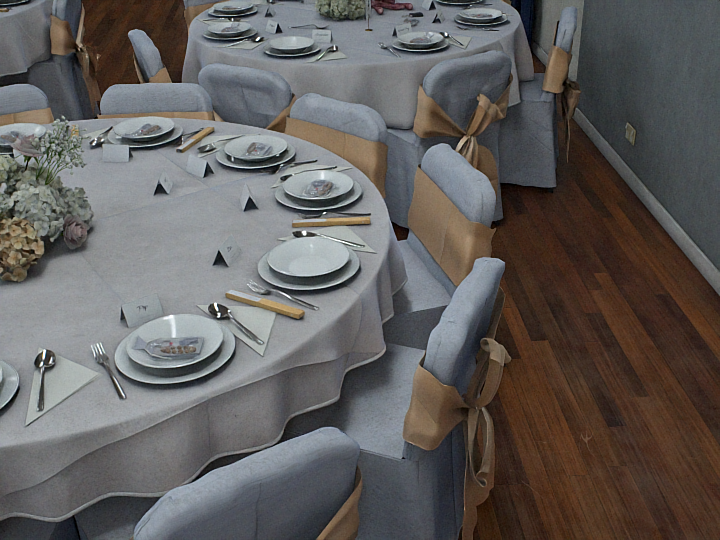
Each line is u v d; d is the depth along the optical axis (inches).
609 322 130.95
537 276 143.16
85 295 83.93
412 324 101.98
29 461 66.10
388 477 81.54
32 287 85.50
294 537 66.61
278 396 74.82
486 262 82.70
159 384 71.43
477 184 98.79
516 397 116.09
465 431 84.86
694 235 145.40
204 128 122.22
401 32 160.28
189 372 72.28
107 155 112.58
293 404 77.78
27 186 88.10
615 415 112.42
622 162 175.05
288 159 109.86
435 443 77.27
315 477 63.58
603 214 161.97
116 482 69.80
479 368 82.98
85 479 68.42
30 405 69.34
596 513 97.96
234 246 89.78
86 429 66.81
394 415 85.13
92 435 66.97
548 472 103.75
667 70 152.39
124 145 112.17
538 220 160.58
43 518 68.08
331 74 146.94
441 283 106.35
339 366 81.03
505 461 105.55
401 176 152.37
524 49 167.97
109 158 112.58
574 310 134.04
